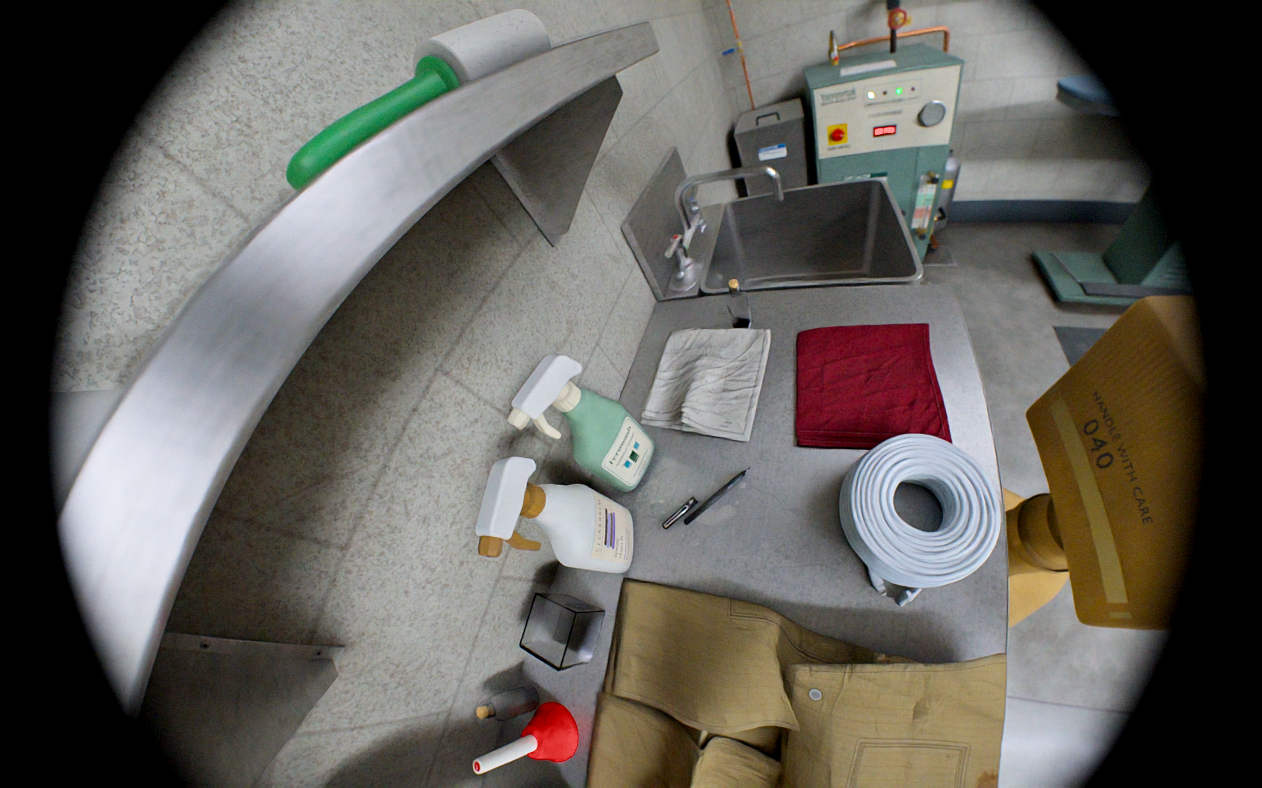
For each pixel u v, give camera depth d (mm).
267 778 131
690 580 380
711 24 986
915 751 164
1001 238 1133
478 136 98
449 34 116
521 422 297
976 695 165
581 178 315
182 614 113
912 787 150
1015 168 922
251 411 55
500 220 336
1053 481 289
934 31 653
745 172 542
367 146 67
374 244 76
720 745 257
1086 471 231
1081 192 795
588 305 499
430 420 294
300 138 151
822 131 930
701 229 780
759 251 908
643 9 536
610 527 381
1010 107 736
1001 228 1153
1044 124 698
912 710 181
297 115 144
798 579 323
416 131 78
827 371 424
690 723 253
